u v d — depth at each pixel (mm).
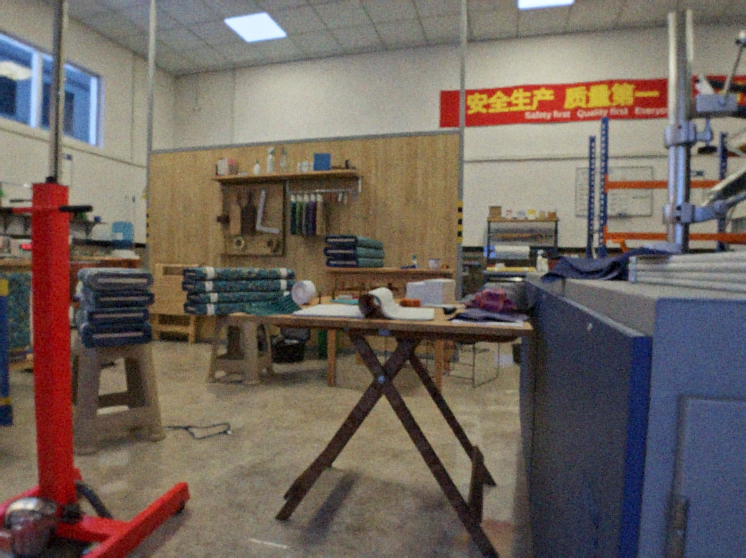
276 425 2277
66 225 1214
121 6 5366
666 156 5623
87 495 1260
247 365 3026
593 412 502
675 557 335
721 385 344
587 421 533
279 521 1413
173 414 2395
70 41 5601
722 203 1069
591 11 5338
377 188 4045
